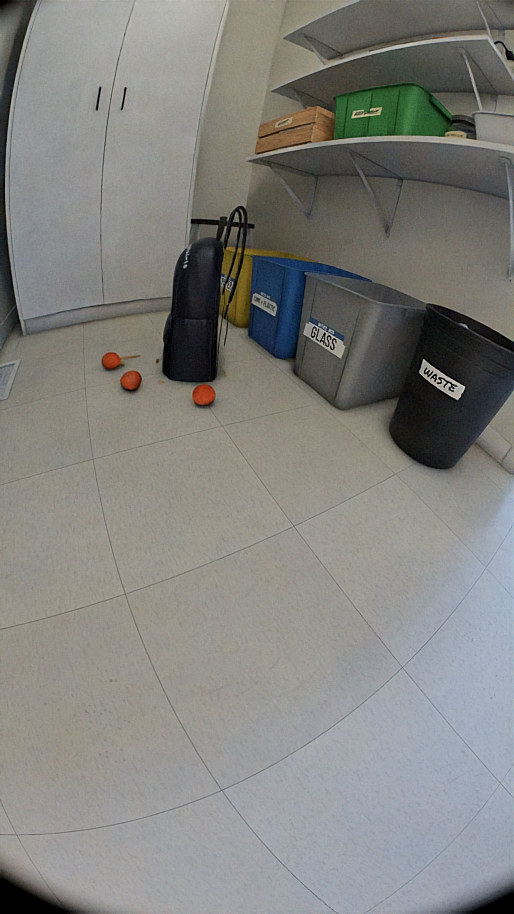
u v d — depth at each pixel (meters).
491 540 0.530
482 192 0.528
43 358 0.824
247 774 0.202
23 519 0.401
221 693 0.284
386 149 0.505
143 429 0.636
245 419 0.722
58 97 0.386
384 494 0.599
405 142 0.422
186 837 0.119
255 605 0.388
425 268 0.814
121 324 1.110
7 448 0.508
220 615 0.368
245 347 1.060
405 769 0.203
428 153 0.436
